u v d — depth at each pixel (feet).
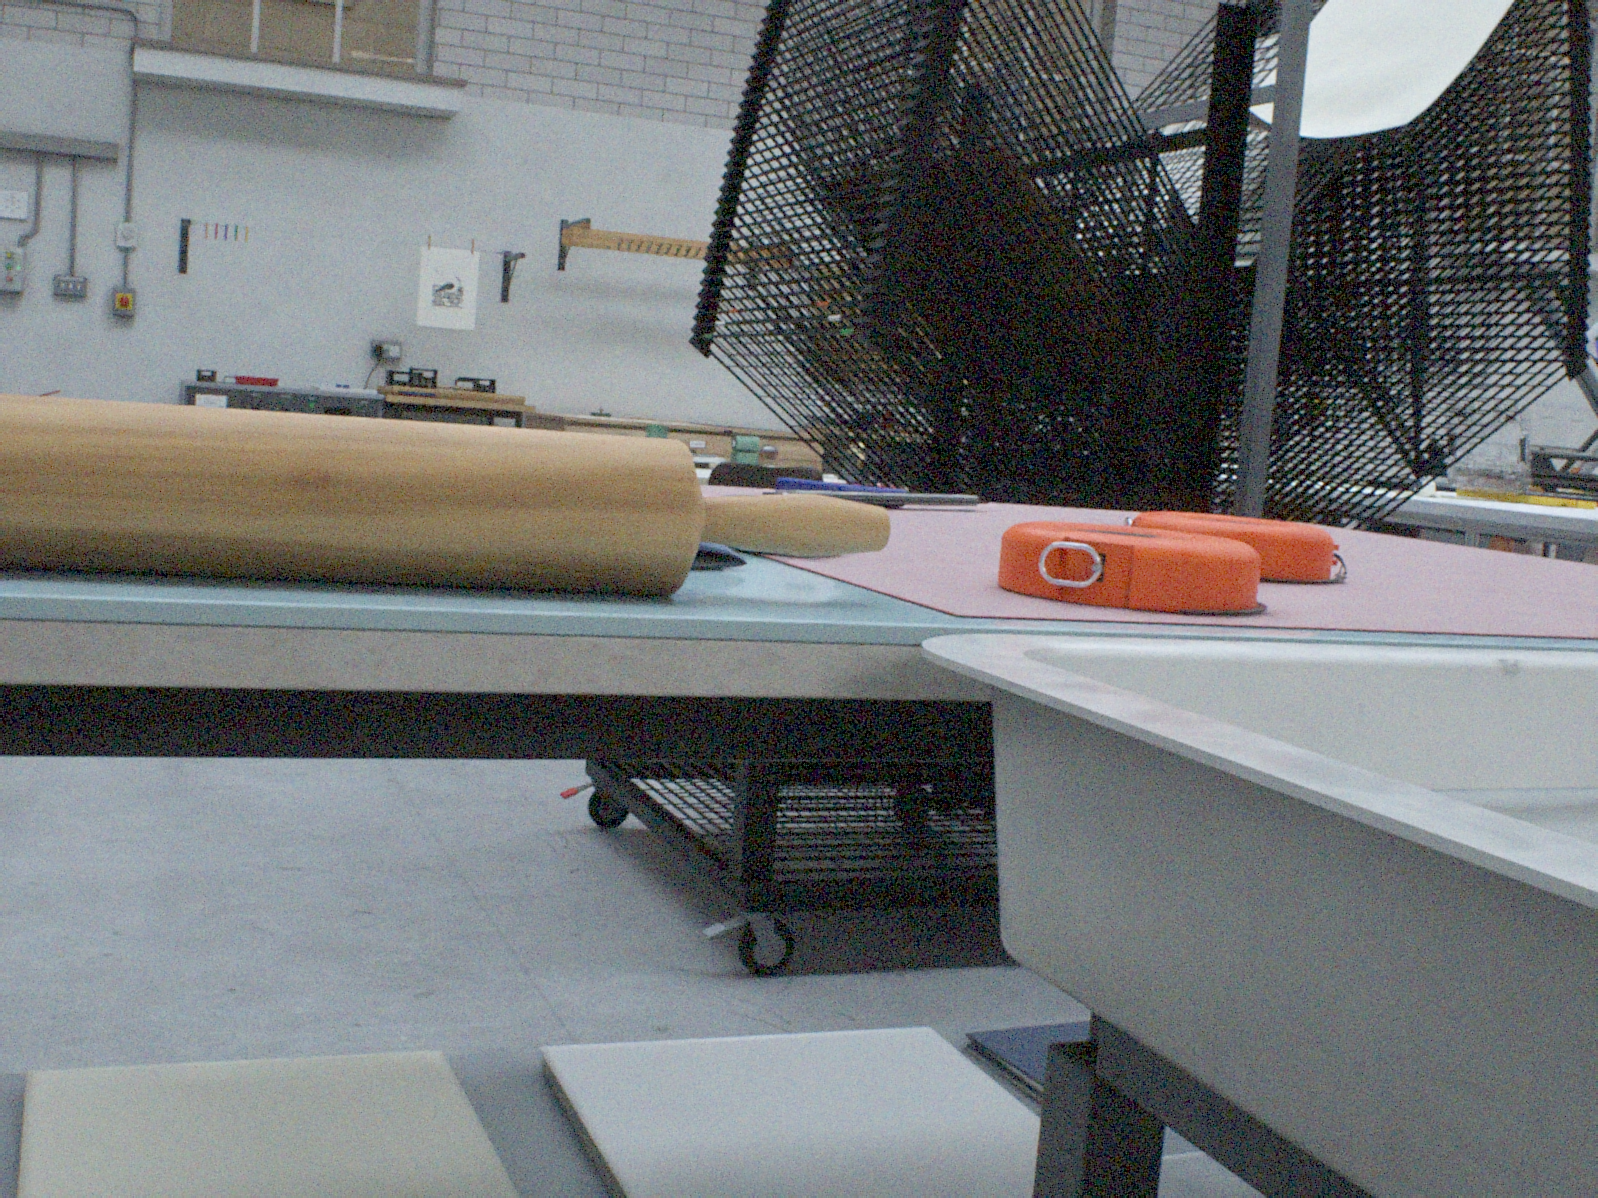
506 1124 5.837
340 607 2.411
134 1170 5.091
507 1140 5.712
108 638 2.307
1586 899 1.333
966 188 10.443
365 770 14.527
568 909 11.082
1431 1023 1.650
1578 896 1.340
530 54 28.998
